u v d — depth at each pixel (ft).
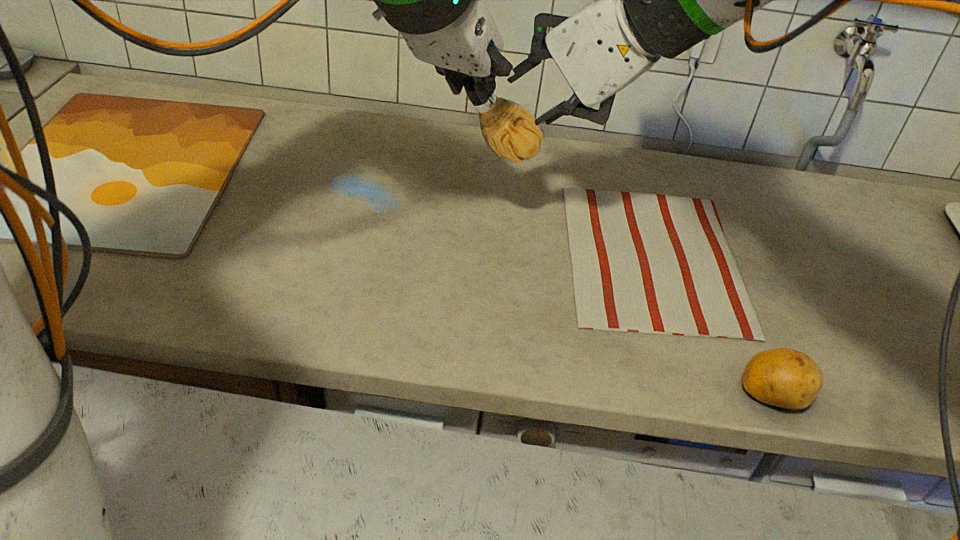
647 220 3.706
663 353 3.006
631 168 4.092
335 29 4.170
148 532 2.206
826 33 3.851
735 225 3.755
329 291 3.116
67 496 1.333
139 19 4.257
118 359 3.065
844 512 2.473
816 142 4.074
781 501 2.486
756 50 1.894
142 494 2.300
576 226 3.614
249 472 2.396
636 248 3.519
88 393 2.578
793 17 3.819
